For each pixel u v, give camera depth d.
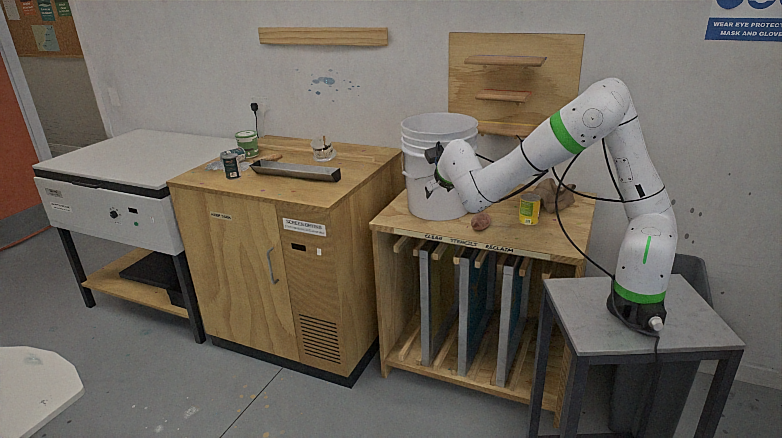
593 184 2.209
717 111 1.899
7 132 3.623
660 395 1.899
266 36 2.534
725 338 1.314
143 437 2.135
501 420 2.152
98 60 3.141
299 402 2.286
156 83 3.019
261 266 2.213
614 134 1.410
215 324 2.539
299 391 2.347
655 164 2.070
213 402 2.303
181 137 2.960
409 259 2.456
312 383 2.391
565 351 1.923
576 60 2.011
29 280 3.319
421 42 2.256
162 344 2.685
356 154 2.452
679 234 2.147
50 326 2.859
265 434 2.131
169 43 2.849
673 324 1.375
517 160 1.402
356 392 2.329
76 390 1.215
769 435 2.019
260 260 2.199
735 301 2.167
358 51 2.399
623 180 1.456
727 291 2.164
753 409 2.142
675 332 1.345
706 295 1.884
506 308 1.982
